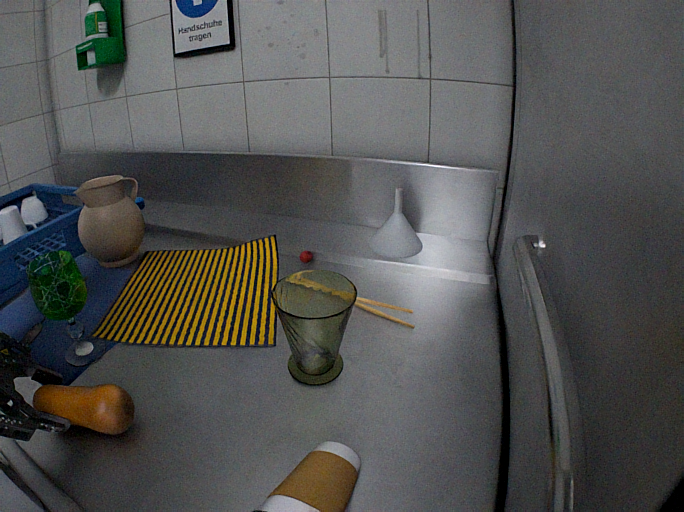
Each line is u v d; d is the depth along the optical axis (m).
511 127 0.558
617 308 0.136
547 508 0.093
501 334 0.433
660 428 0.056
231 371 0.407
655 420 0.063
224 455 0.295
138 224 0.654
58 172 1.159
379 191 0.691
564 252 0.244
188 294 0.564
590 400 0.137
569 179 0.245
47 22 0.952
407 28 0.571
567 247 0.238
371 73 0.635
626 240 0.138
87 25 0.758
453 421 0.305
